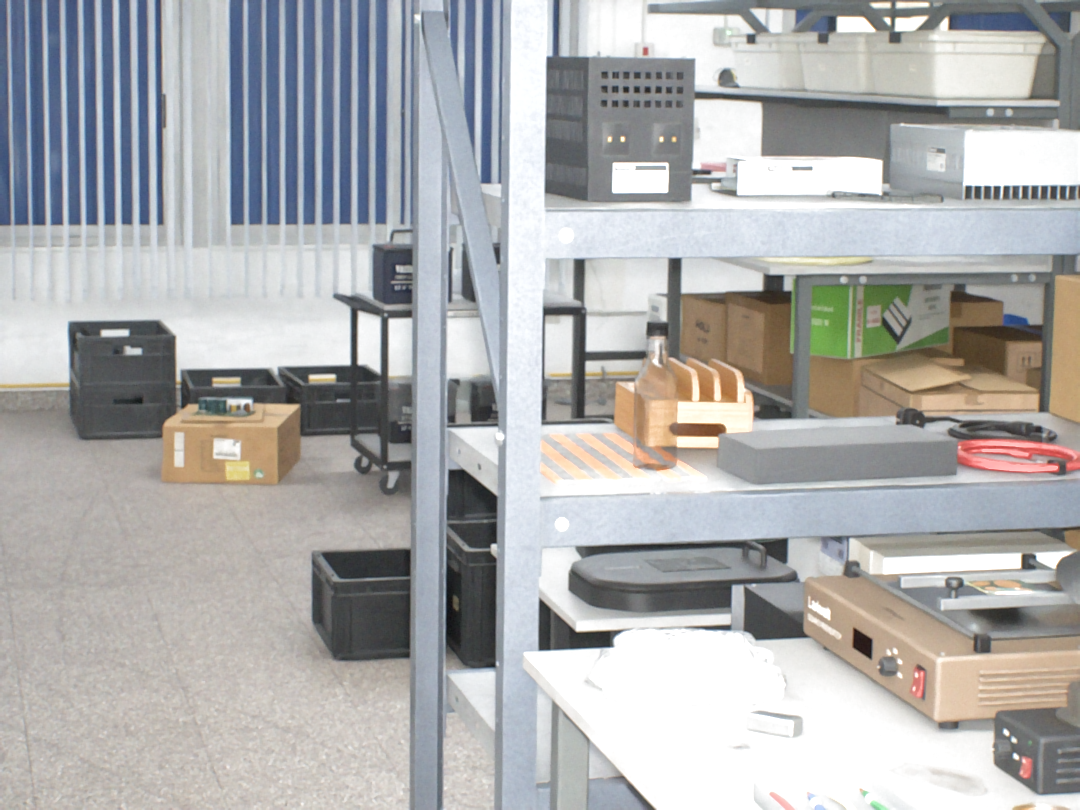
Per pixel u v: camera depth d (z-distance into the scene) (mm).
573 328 9545
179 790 5161
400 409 8873
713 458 3341
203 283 10656
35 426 10093
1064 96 7128
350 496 8600
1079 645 2671
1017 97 7186
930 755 2546
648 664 2911
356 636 6279
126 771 5291
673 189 3152
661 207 3033
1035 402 7091
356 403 9060
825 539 4079
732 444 3207
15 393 10508
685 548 4091
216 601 6935
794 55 8368
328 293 10801
